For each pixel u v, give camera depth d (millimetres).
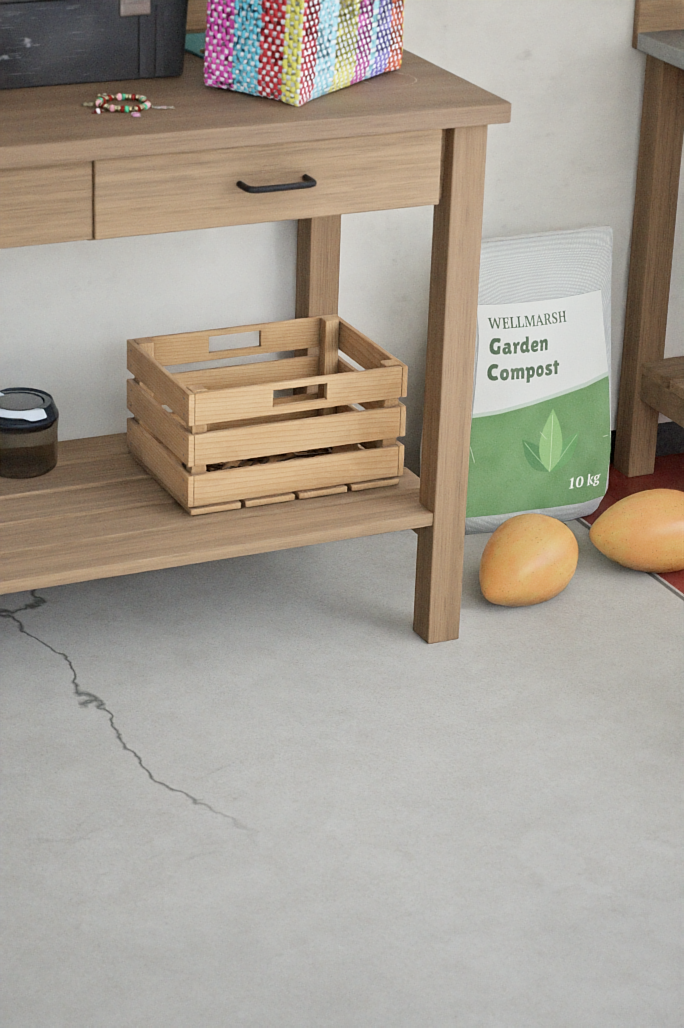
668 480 4657
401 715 3792
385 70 3792
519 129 4377
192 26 4030
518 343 4278
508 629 4070
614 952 3230
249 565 4260
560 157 4433
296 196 3617
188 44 3915
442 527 3937
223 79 3666
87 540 3800
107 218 3506
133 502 3929
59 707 3780
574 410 4370
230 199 3575
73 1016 3065
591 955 3222
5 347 4121
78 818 3489
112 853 3408
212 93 3666
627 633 4070
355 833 3476
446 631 4015
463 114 3647
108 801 3533
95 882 3341
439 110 3629
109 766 3623
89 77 3689
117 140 3437
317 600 4144
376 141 3638
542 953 3223
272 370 4138
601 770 3659
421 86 3743
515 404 4314
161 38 3706
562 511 4440
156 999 3103
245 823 3491
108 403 4238
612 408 4681
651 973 3190
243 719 3764
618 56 4407
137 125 3493
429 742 3719
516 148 4388
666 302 4550
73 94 3634
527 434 4346
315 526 3868
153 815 3503
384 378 3935
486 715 3801
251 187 3543
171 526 3853
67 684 3848
